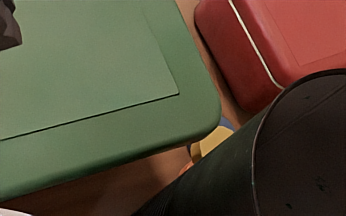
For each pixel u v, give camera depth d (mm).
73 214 442
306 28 481
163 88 390
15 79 359
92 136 364
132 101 380
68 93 367
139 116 379
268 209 402
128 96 380
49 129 357
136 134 374
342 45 487
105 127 369
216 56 519
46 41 374
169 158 481
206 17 516
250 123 283
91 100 371
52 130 357
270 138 347
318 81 291
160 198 343
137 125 376
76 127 363
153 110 383
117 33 392
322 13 491
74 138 360
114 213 452
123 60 387
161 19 408
